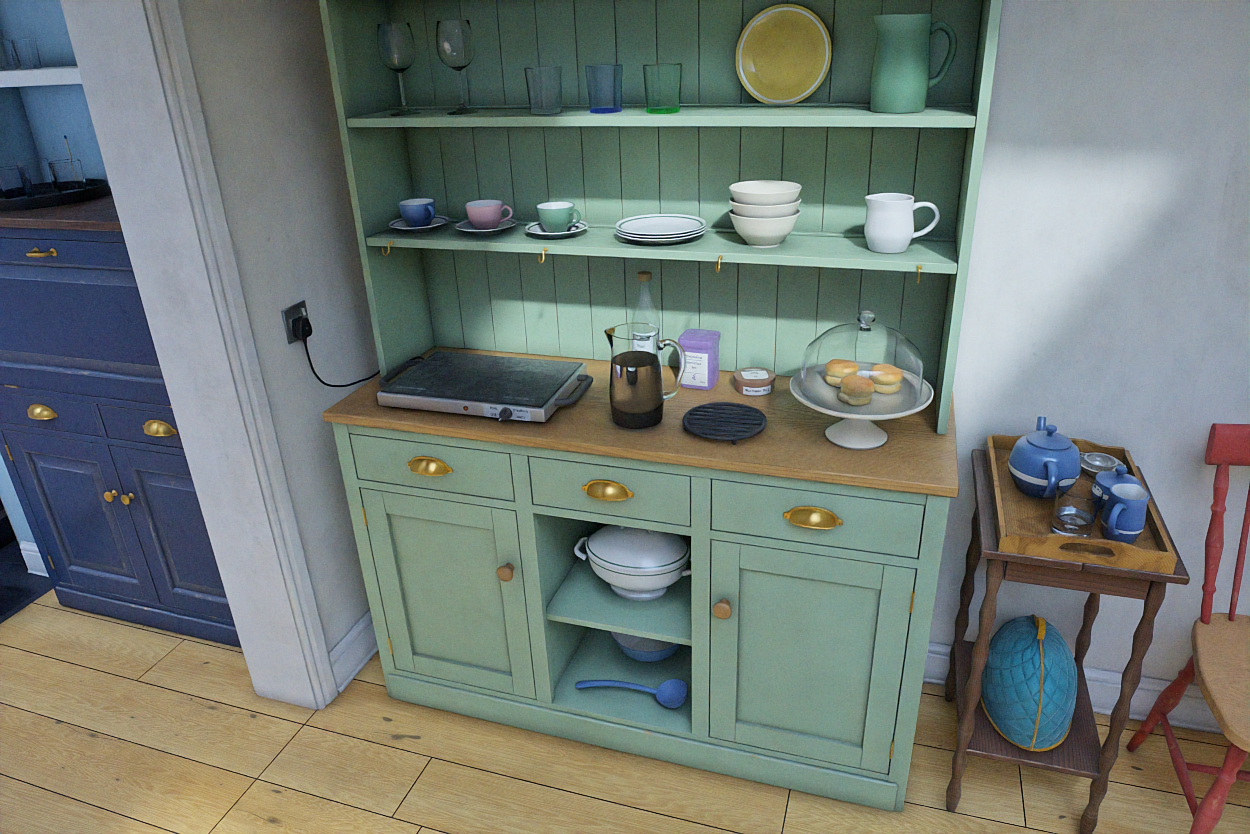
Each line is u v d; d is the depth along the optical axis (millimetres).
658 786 2030
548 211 1870
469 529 1999
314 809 1998
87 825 1969
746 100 1821
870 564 1693
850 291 1922
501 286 2197
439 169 2113
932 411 1849
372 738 2198
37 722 2278
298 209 2033
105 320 2155
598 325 2157
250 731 2232
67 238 2075
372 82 1952
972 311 1891
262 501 2016
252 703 2327
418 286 2231
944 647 2266
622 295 2101
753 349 2053
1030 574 1624
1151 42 1582
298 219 2037
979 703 1968
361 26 1892
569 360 2206
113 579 2611
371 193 1994
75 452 2411
